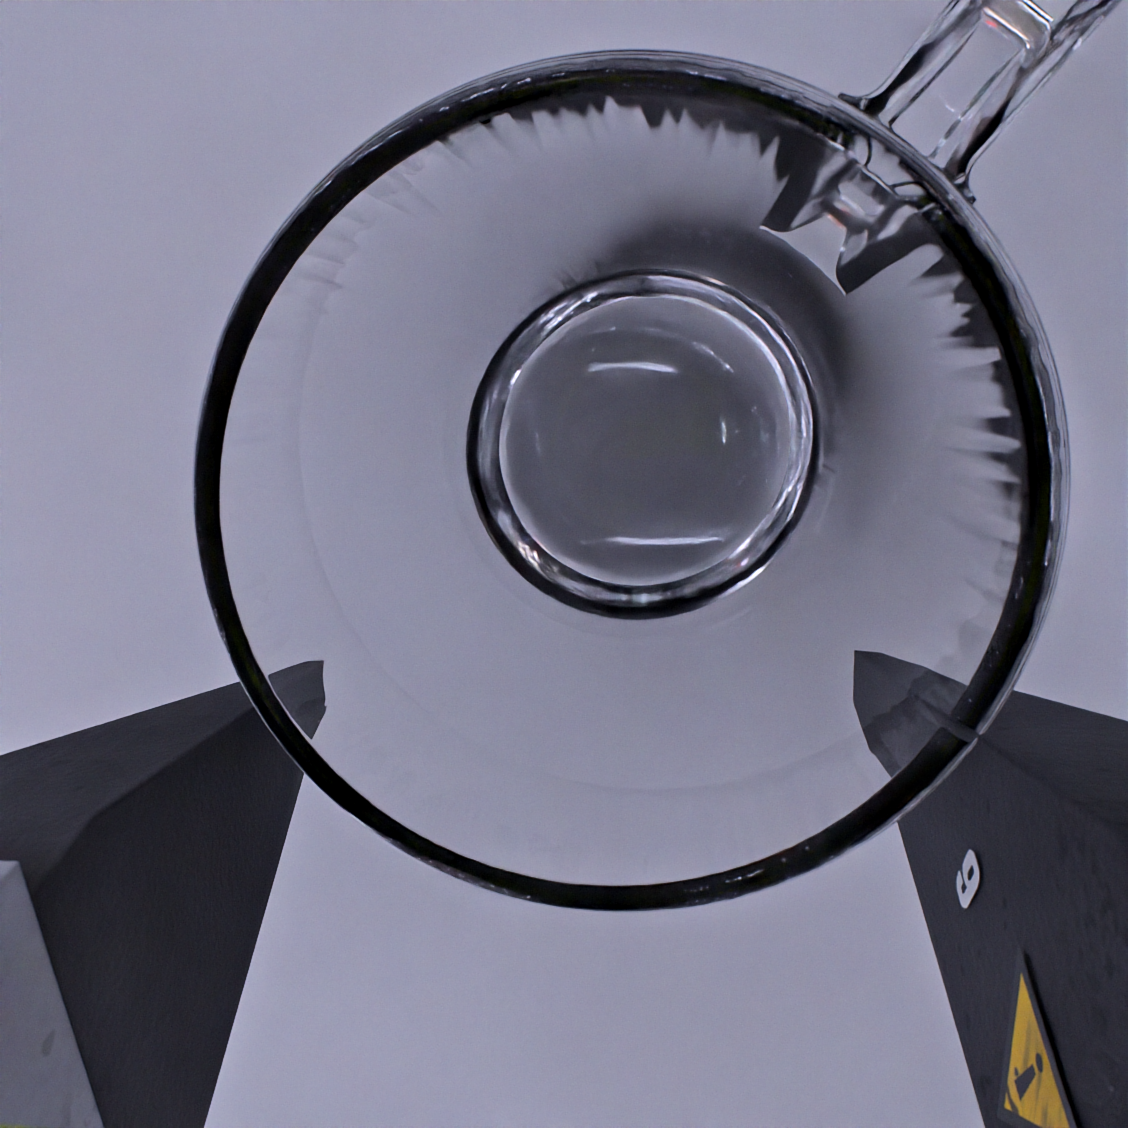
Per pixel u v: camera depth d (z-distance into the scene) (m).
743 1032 0.173
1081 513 0.135
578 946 0.178
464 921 0.184
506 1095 0.193
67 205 0.168
